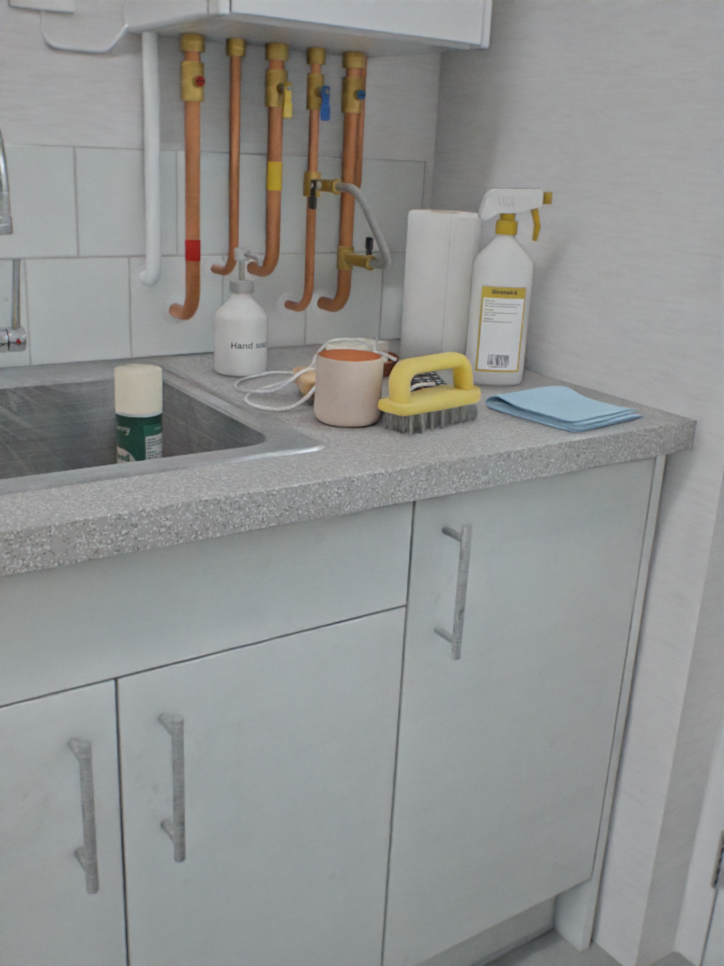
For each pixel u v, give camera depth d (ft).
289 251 5.163
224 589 3.283
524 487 3.939
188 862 3.541
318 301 5.325
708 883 5.027
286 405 4.121
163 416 4.462
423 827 4.208
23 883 3.180
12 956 3.239
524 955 5.202
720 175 4.031
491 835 4.491
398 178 5.403
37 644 2.964
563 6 4.591
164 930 3.572
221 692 3.400
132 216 4.648
